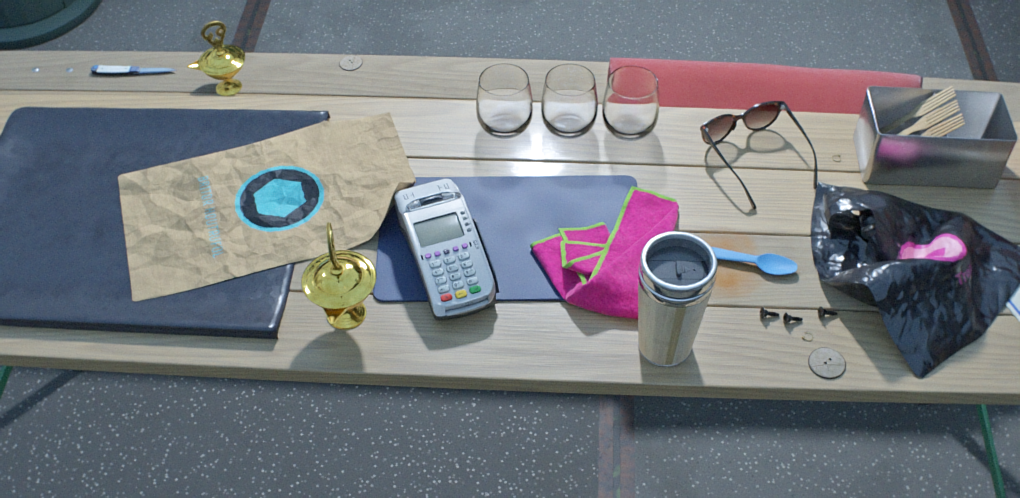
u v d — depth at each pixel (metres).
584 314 1.380
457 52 2.891
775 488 2.059
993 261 1.421
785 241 1.452
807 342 1.346
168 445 2.138
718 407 2.178
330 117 1.620
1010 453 2.090
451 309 1.356
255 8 3.035
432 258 1.373
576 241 1.433
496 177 1.530
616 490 2.064
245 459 2.118
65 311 1.378
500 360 1.337
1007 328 1.352
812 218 1.475
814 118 1.604
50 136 1.604
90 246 1.462
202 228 1.478
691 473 2.084
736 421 2.156
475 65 2.144
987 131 1.545
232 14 3.020
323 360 1.341
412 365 1.334
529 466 2.101
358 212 1.495
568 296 1.379
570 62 2.146
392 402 2.199
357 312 1.377
